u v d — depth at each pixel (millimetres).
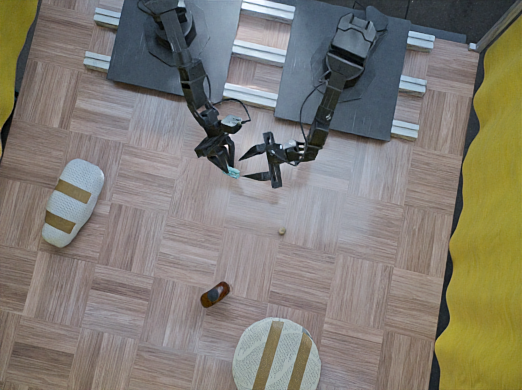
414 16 2719
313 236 1810
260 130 1856
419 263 1799
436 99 1867
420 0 2729
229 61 1838
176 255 1804
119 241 1810
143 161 1844
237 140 1852
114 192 1831
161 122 1860
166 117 1863
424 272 1795
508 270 1388
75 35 1899
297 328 1739
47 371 1760
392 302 1783
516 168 1454
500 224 1461
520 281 1310
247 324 1776
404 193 1828
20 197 1830
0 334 1775
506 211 1464
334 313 1779
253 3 1872
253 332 1732
